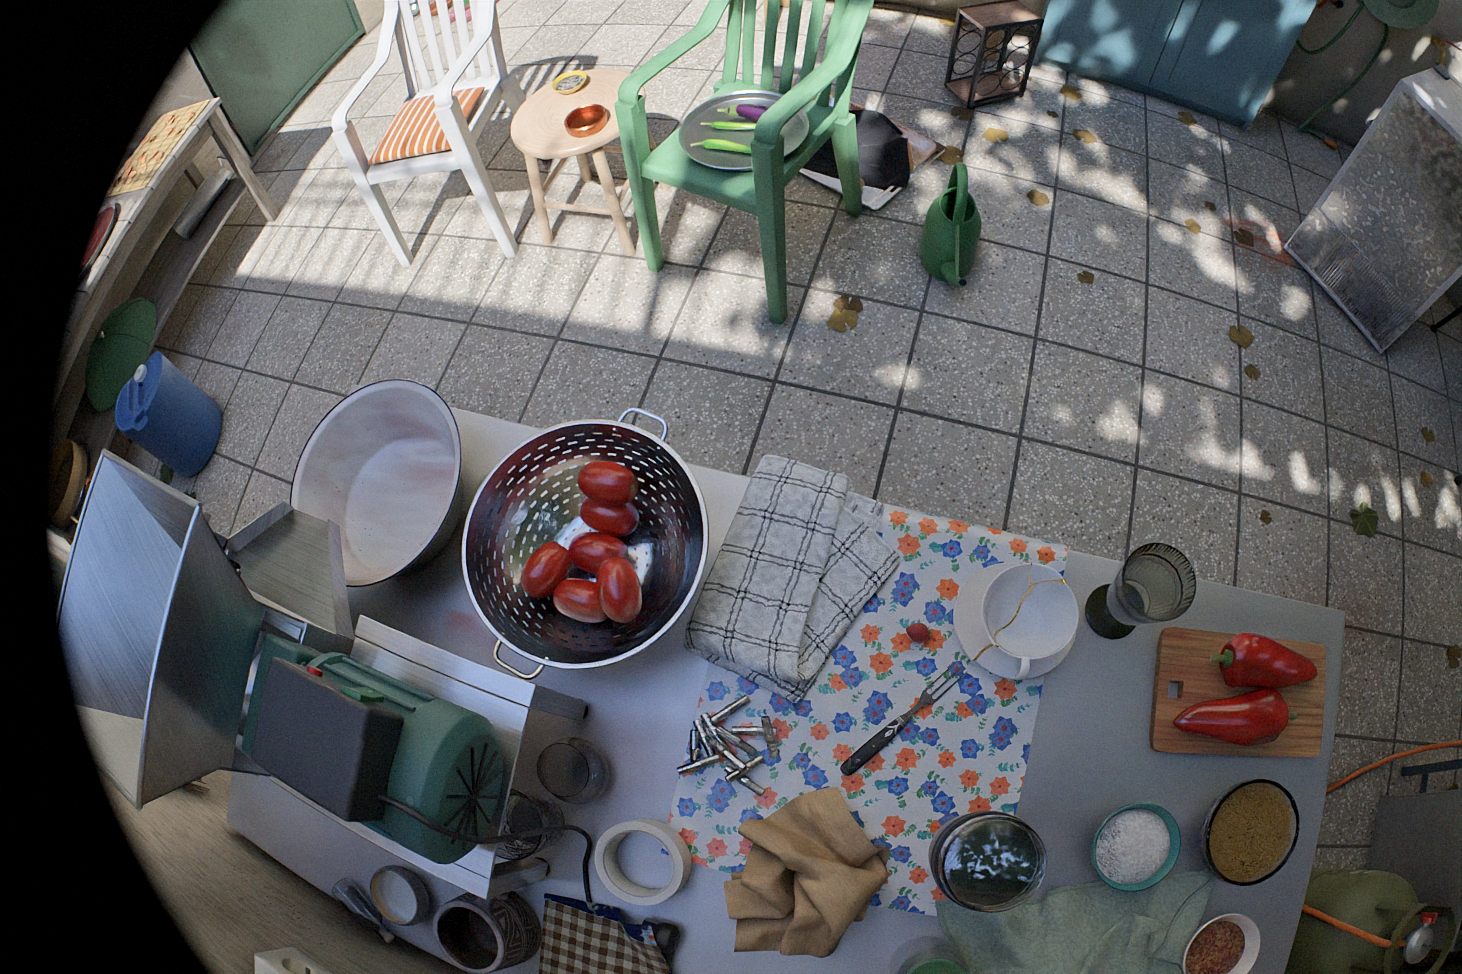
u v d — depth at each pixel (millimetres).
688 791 800
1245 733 807
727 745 815
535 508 865
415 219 2002
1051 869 792
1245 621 917
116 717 374
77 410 1409
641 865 762
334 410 833
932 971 654
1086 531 1766
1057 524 1767
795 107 1348
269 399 1740
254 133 2054
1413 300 1807
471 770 528
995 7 1997
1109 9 2064
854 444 1804
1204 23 1988
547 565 801
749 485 915
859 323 1928
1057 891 769
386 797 450
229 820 688
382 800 448
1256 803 781
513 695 645
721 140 1565
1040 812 818
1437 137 1397
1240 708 818
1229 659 845
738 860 775
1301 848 805
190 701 392
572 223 2006
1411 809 1395
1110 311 2006
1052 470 1817
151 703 337
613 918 732
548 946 707
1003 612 889
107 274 1197
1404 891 1053
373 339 1833
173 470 1619
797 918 695
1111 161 2243
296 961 430
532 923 700
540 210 1836
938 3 2484
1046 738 851
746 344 1884
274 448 1686
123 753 340
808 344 1895
